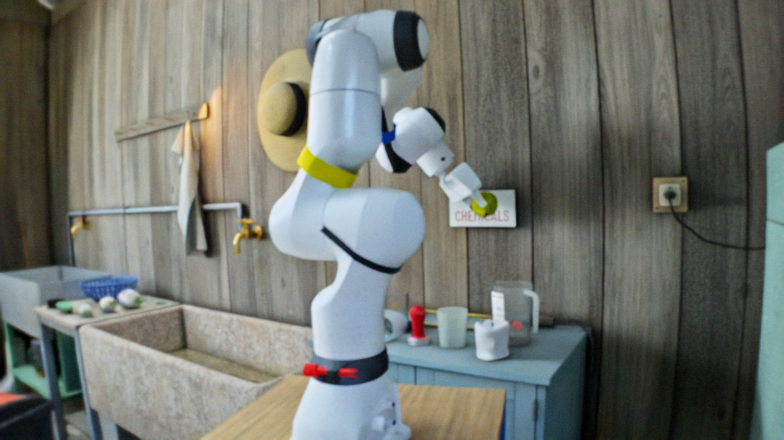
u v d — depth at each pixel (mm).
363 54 709
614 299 1227
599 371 1264
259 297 1940
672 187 1098
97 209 2698
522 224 1349
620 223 1206
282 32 1775
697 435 1123
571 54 1234
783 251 796
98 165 2658
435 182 1478
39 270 2830
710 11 1035
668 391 1162
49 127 3103
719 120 1054
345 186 746
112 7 2500
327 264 1732
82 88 2751
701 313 1108
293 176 1783
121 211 2469
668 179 1121
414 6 1471
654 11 1108
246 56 1887
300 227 717
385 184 1577
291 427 780
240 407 1201
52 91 3054
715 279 1086
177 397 1367
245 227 1845
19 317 2393
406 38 762
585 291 1268
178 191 2194
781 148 803
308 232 712
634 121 1166
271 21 1802
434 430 763
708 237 1091
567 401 1102
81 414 2168
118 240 2564
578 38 1219
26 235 3016
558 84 1261
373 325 722
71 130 2872
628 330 1212
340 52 700
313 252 731
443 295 1494
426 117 1156
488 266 1412
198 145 2047
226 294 2052
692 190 1103
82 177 2794
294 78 1698
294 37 1738
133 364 1504
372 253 677
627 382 1219
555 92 1267
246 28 1880
